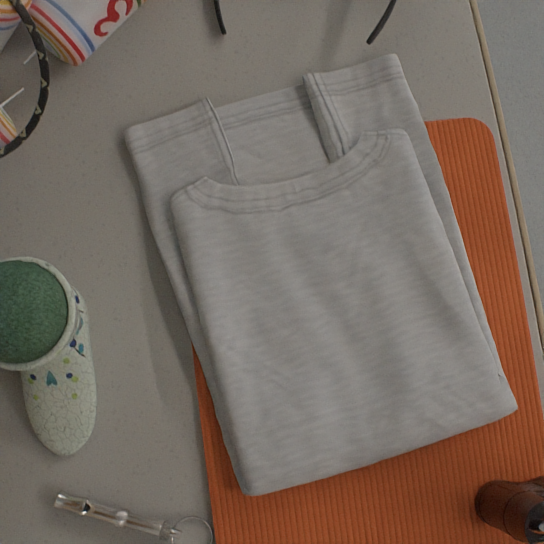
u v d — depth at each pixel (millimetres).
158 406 443
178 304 441
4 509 432
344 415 426
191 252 440
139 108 473
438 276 437
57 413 427
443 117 473
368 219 448
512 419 439
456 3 487
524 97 1427
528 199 1394
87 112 473
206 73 477
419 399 423
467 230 457
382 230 446
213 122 462
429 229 440
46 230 460
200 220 446
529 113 1422
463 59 480
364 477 433
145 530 422
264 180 459
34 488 435
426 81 477
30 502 433
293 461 417
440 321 435
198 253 440
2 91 475
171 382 445
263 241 447
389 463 434
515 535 365
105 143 469
